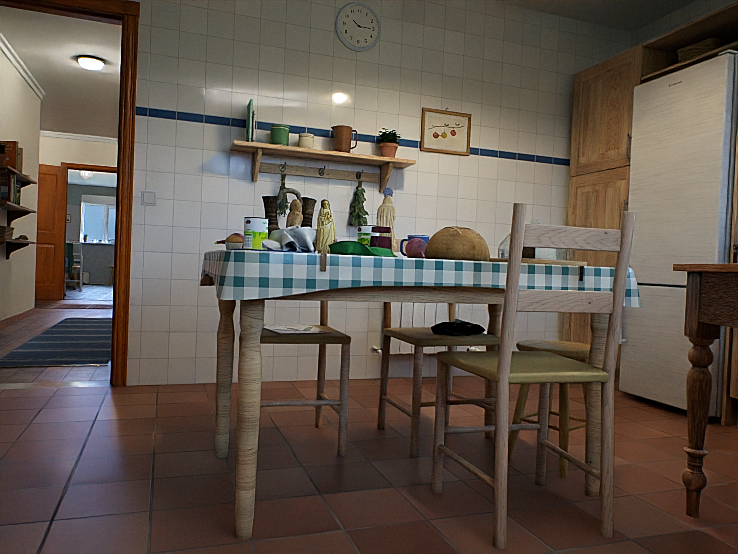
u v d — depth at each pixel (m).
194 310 3.281
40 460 1.982
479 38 3.836
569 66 4.084
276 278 1.416
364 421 2.646
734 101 2.827
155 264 3.203
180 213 3.238
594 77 3.799
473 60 3.827
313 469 2.004
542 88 4.014
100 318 6.404
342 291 1.547
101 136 8.825
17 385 3.073
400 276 1.529
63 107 7.159
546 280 1.684
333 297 1.539
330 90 3.506
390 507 1.714
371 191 3.616
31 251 6.388
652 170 3.210
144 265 3.184
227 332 2.057
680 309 3.006
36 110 6.396
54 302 8.263
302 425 2.539
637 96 3.330
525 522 1.650
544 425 1.932
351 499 1.761
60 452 2.070
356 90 3.561
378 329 3.661
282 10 3.393
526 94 3.972
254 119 3.197
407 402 3.051
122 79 3.116
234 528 1.539
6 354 3.976
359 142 3.579
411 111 3.689
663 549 1.520
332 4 3.493
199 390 3.131
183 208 3.243
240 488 1.473
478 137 3.858
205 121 3.267
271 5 3.370
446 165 3.785
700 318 1.691
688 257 2.970
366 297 1.570
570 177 3.982
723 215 2.824
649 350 3.189
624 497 1.866
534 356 1.828
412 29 3.673
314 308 3.516
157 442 2.226
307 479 1.909
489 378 1.540
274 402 2.097
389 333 2.419
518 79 3.947
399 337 2.312
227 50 3.295
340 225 3.555
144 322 3.193
